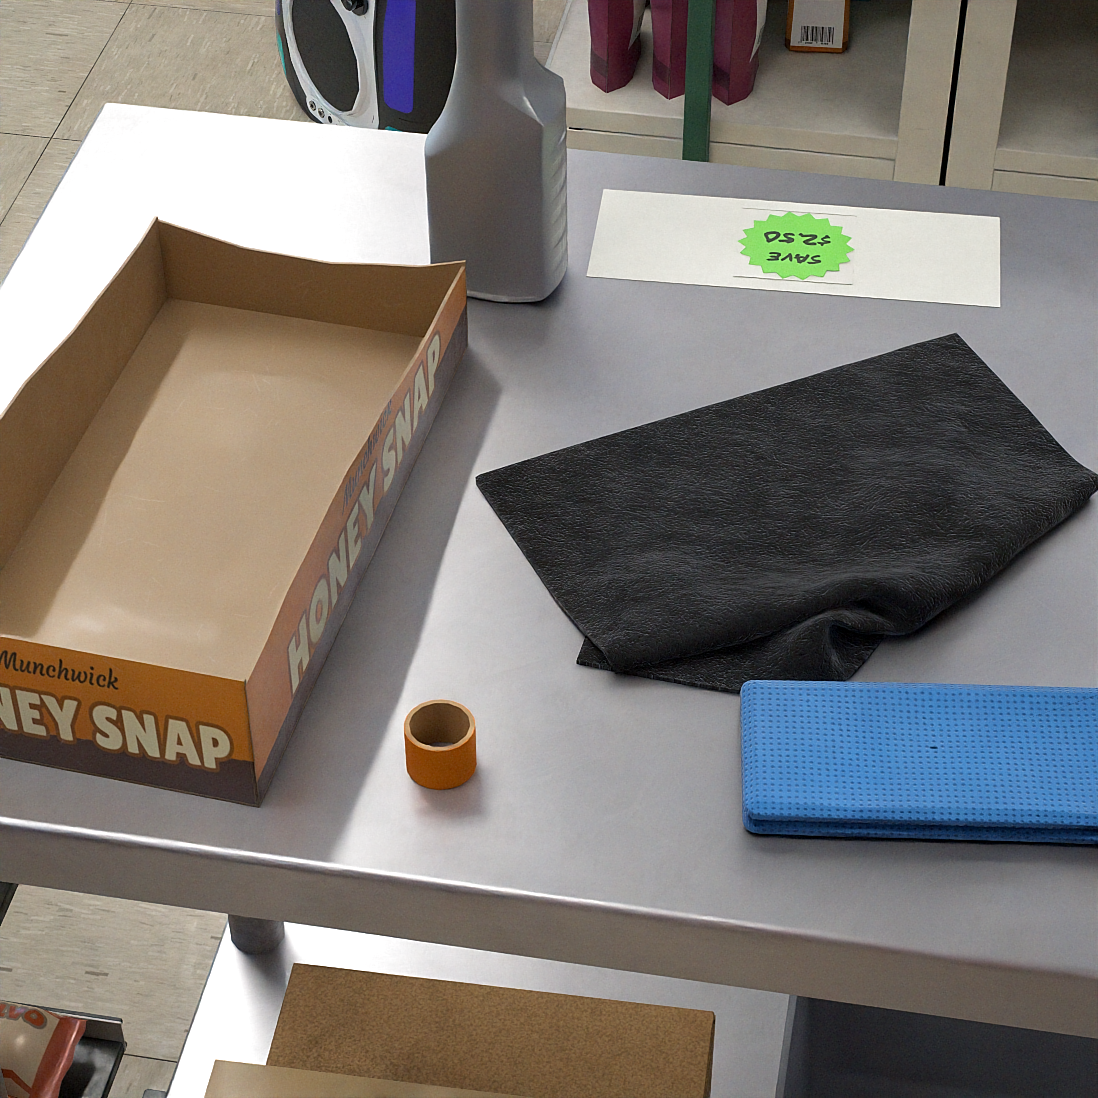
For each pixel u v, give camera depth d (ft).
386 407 3.500
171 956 6.592
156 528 3.601
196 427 3.766
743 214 4.170
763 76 8.866
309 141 4.336
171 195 4.218
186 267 3.950
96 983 6.528
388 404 3.508
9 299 4.008
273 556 3.557
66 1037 5.805
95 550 3.567
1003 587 3.514
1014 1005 3.081
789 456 3.709
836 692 3.292
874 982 3.100
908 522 3.565
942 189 4.226
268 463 3.705
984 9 8.186
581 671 3.395
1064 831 3.155
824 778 3.183
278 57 9.824
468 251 3.936
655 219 4.162
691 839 3.177
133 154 4.308
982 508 3.566
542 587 3.516
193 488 3.664
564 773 3.260
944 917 3.084
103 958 6.587
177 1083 5.433
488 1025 5.142
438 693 3.366
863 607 3.441
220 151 4.314
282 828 3.192
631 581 3.480
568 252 4.097
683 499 3.640
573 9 9.202
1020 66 8.910
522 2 3.670
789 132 8.634
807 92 8.790
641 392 3.832
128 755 3.213
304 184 4.241
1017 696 3.288
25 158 9.315
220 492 3.658
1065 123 8.642
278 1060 5.080
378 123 9.002
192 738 3.159
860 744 3.229
